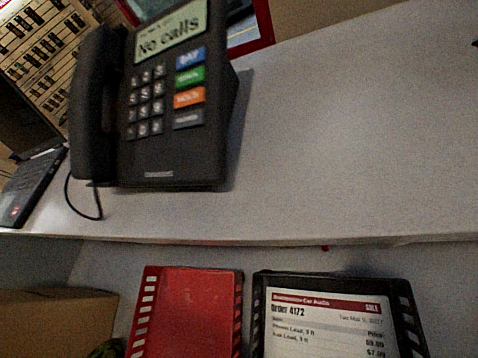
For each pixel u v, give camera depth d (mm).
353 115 154
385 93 152
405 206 108
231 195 163
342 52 200
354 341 261
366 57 182
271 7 2071
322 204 129
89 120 168
